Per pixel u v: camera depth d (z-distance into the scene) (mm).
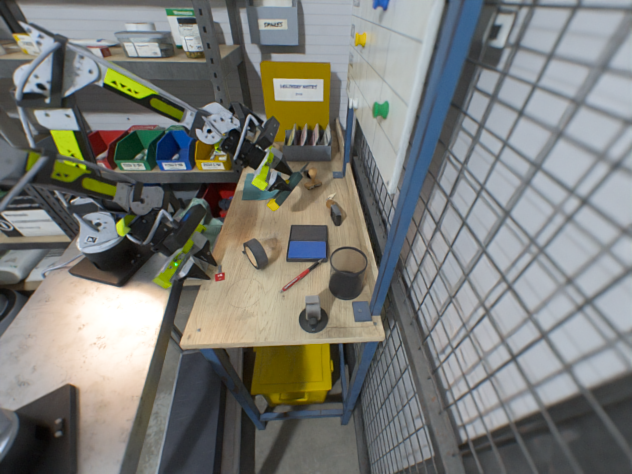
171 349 1401
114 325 522
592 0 205
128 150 1078
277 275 641
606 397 170
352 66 665
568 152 226
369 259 612
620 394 162
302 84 1065
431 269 488
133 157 1107
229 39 1072
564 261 231
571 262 225
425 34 254
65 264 624
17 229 1252
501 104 303
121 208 472
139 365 467
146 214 519
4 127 1078
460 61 242
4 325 1299
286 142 1192
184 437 929
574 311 190
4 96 1173
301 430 1152
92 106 1219
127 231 507
